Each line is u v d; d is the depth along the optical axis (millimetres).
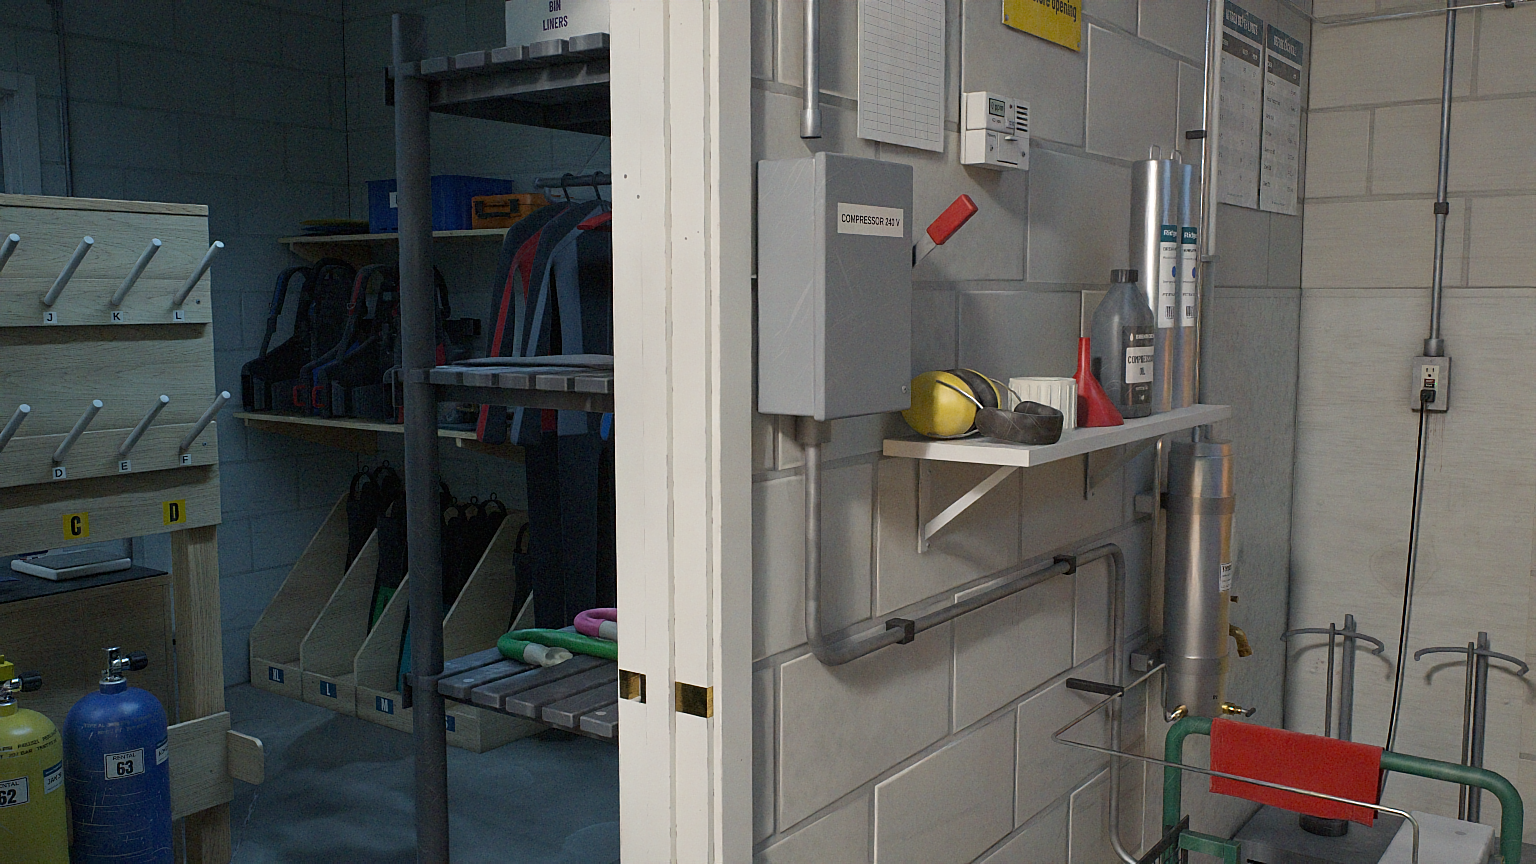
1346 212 3024
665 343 1330
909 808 1714
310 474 5043
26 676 2447
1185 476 2273
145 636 2922
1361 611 3077
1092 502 2154
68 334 2593
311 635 4647
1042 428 1527
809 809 1522
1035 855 2053
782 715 1467
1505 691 2916
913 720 1710
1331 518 3098
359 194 5070
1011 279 1864
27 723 2411
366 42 4969
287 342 4833
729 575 1351
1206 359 2500
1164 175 1935
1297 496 3139
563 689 1671
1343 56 2999
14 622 2695
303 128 4928
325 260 4658
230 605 4805
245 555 4841
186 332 2791
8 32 4076
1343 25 2994
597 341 3900
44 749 2412
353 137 5061
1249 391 2810
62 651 2777
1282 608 3133
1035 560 1989
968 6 1711
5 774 2360
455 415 4161
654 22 1303
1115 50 2113
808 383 1346
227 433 4754
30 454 2528
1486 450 2897
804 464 1473
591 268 3849
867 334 1392
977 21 1733
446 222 4329
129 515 2715
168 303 2732
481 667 1789
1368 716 3088
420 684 1733
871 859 1647
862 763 1613
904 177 1434
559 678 1732
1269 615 3045
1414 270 2952
